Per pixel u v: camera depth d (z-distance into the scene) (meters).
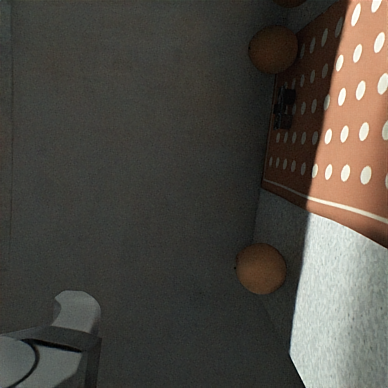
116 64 0.510
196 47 0.511
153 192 0.545
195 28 0.507
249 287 0.397
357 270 0.272
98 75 0.511
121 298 0.573
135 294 0.573
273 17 0.510
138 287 0.571
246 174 0.548
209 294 0.580
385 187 0.242
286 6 0.414
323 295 0.320
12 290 0.560
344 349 0.282
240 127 0.535
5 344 0.165
